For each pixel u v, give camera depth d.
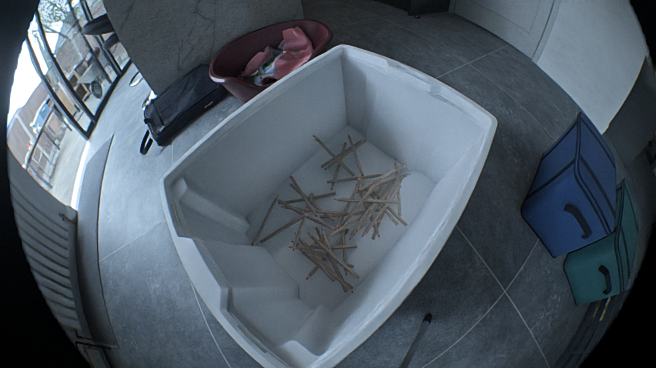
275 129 0.479
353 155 0.652
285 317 0.272
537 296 0.281
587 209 0.205
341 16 1.408
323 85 0.525
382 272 0.336
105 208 0.567
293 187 0.583
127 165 0.724
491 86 0.824
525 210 0.443
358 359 0.307
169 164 0.700
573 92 0.739
